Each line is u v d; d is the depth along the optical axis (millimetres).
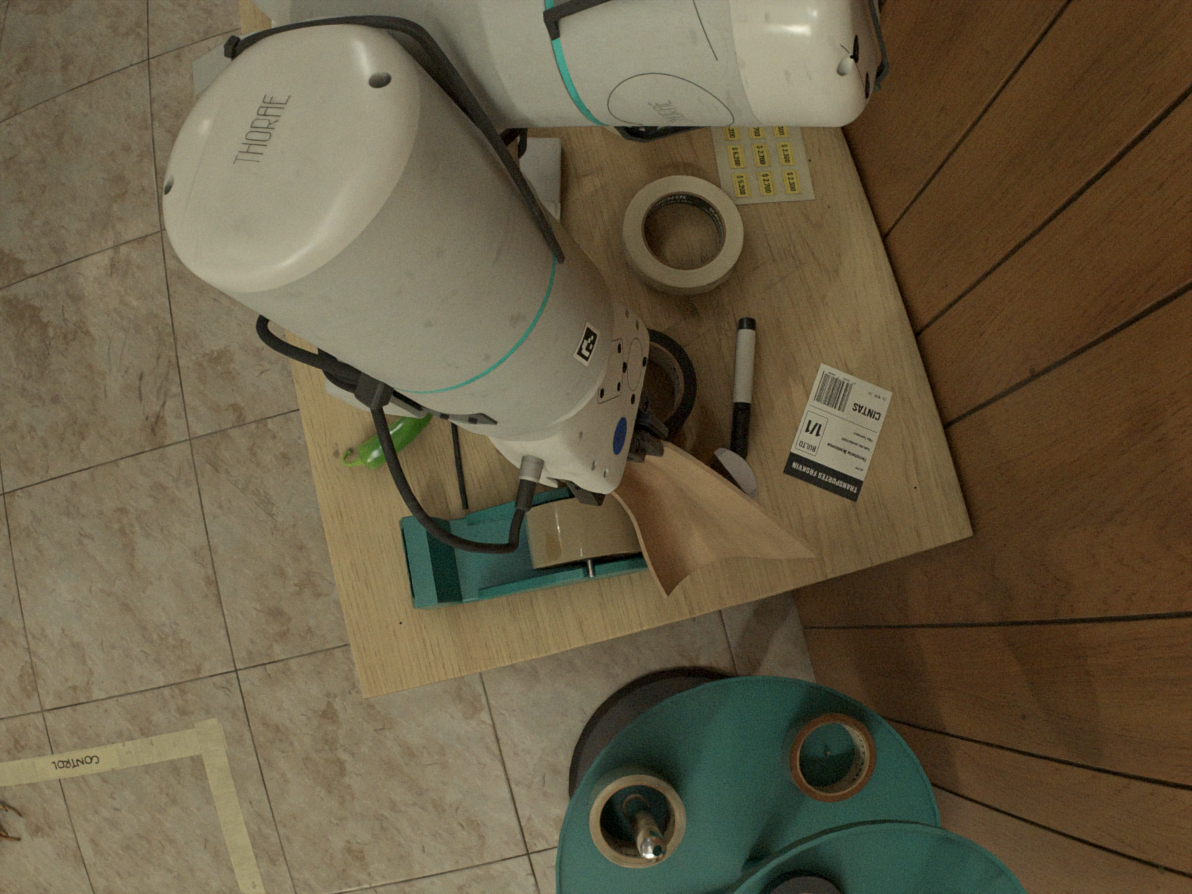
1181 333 541
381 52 284
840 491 931
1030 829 919
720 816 1061
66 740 1675
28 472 1757
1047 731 850
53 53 1913
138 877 1637
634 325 541
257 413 1789
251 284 287
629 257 944
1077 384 686
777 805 1065
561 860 1049
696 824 1059
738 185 977
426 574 821
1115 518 671
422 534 827
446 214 307
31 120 1883
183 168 300
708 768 1070
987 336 814
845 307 962
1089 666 750
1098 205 596
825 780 1070
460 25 313
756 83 296
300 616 1731
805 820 1062
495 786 1693
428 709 1711
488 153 334
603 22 296
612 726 1694
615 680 1729
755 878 627
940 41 739
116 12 1932
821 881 615
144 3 1936
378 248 292
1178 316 539
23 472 1757
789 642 1748
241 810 1669
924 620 1129
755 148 985
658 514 852
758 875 628
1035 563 819
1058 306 686
